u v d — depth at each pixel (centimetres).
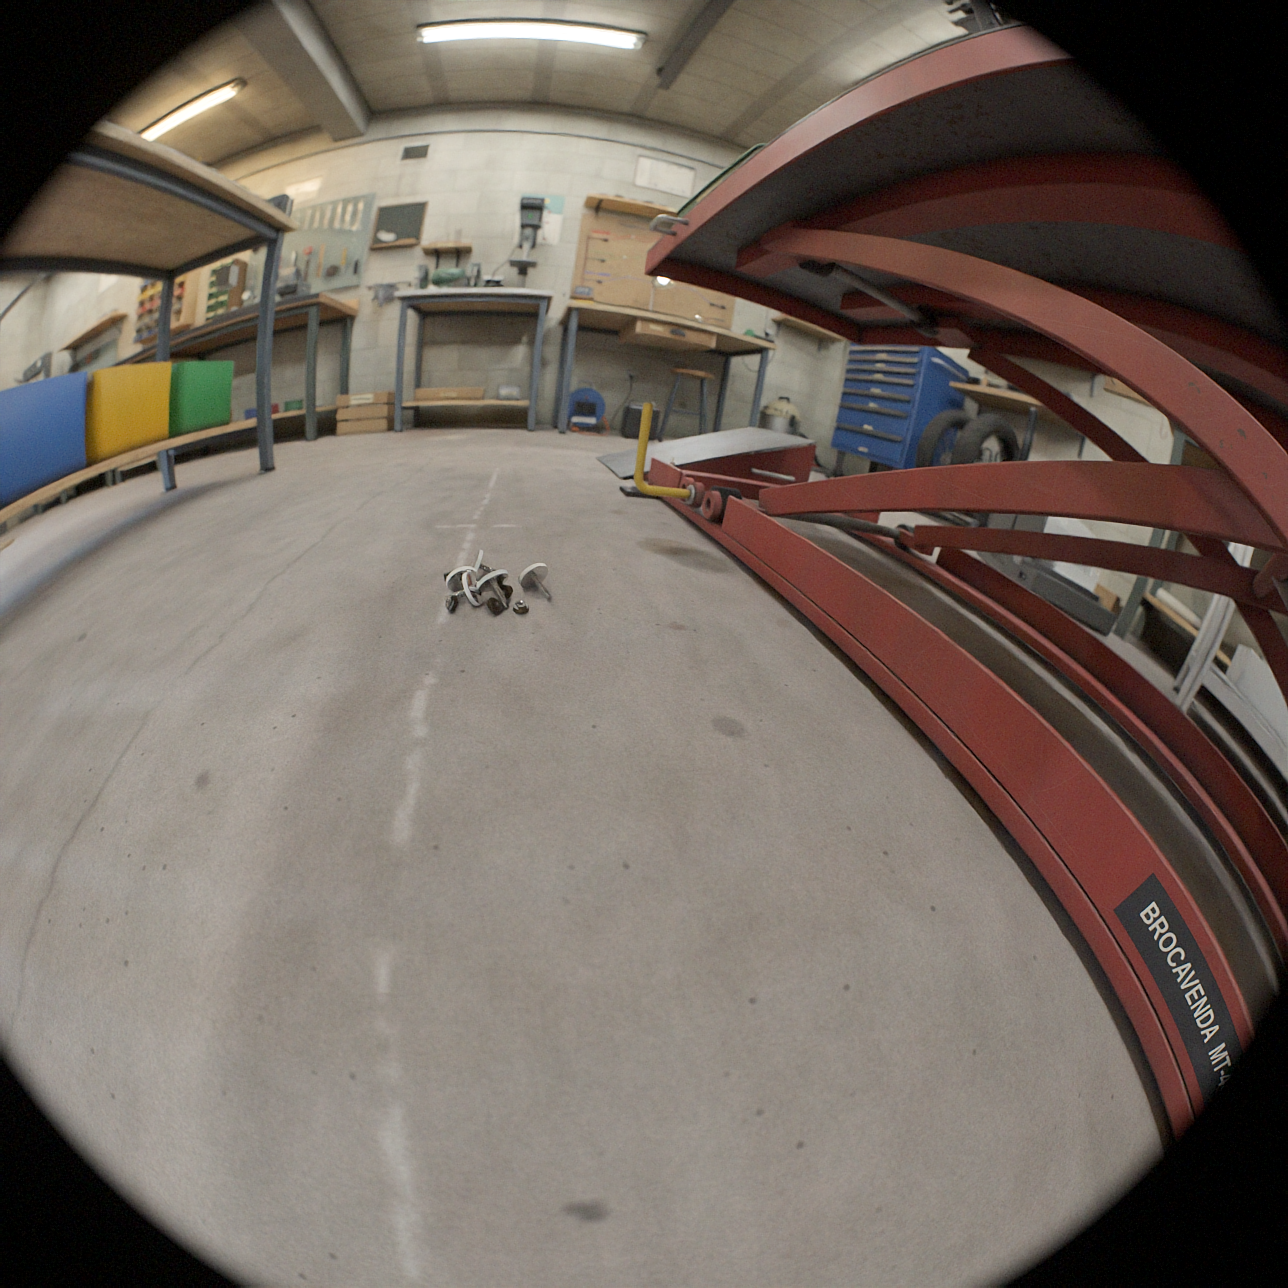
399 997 10.4
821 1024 10.8
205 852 12.0
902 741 26.1
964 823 19.5
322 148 97.1
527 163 154.9
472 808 18.4
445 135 124.5
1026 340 38.7
